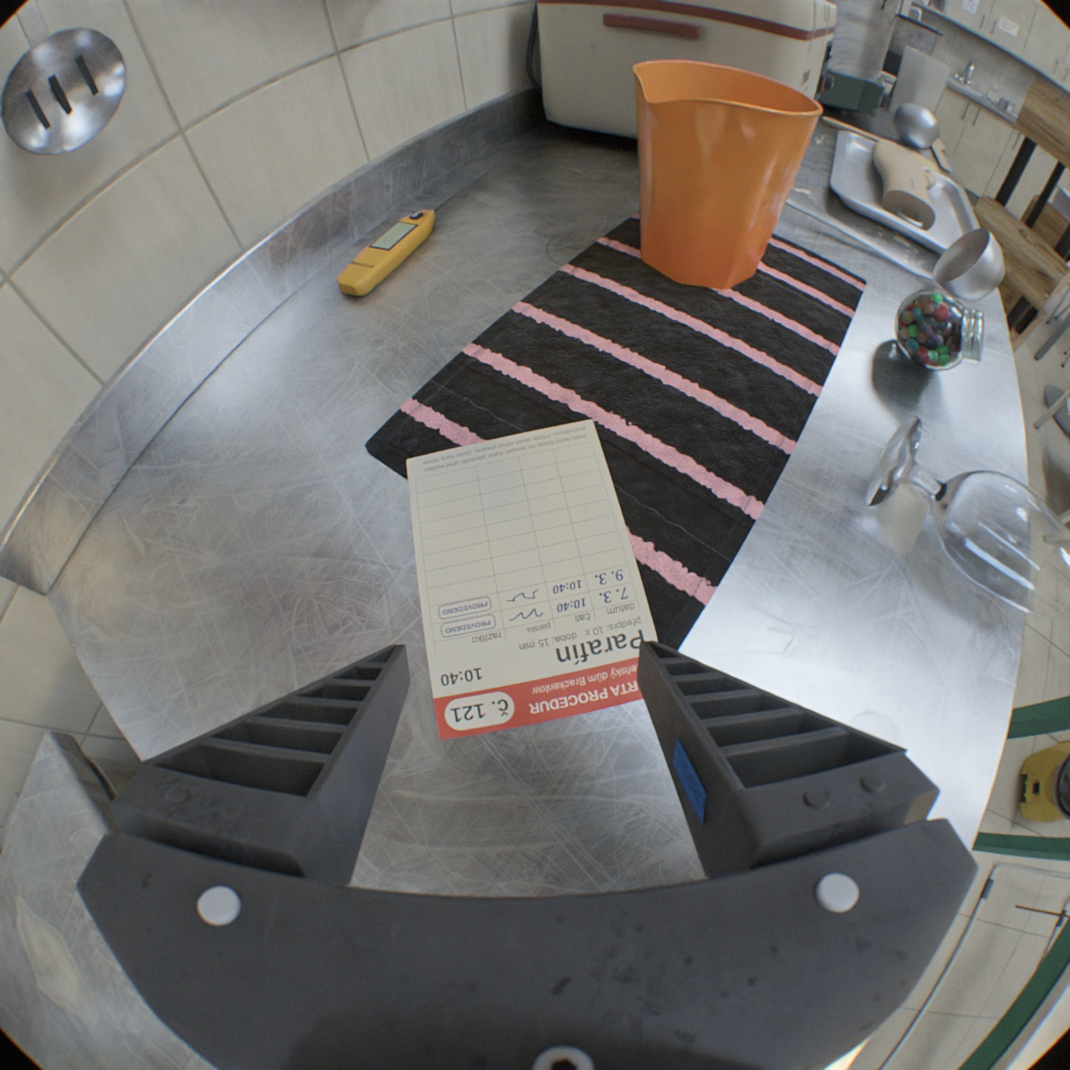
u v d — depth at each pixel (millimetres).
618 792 184
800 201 379
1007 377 273
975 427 252
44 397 202
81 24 76
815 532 228
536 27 342
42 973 105
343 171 326
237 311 304
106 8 81
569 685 203
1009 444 245
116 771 219
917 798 56
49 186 134
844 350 283
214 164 227
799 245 335
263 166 261
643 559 224
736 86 227
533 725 199
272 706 92
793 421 254
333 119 282
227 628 225
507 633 214
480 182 404
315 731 86
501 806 184
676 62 219
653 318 294
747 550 227
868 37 397
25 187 120
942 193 427
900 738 179
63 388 214
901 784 60
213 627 225
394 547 239
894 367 276
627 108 383
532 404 267
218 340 302
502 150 442
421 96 334
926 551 218
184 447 282
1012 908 608
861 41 408
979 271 256
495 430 261
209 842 53
